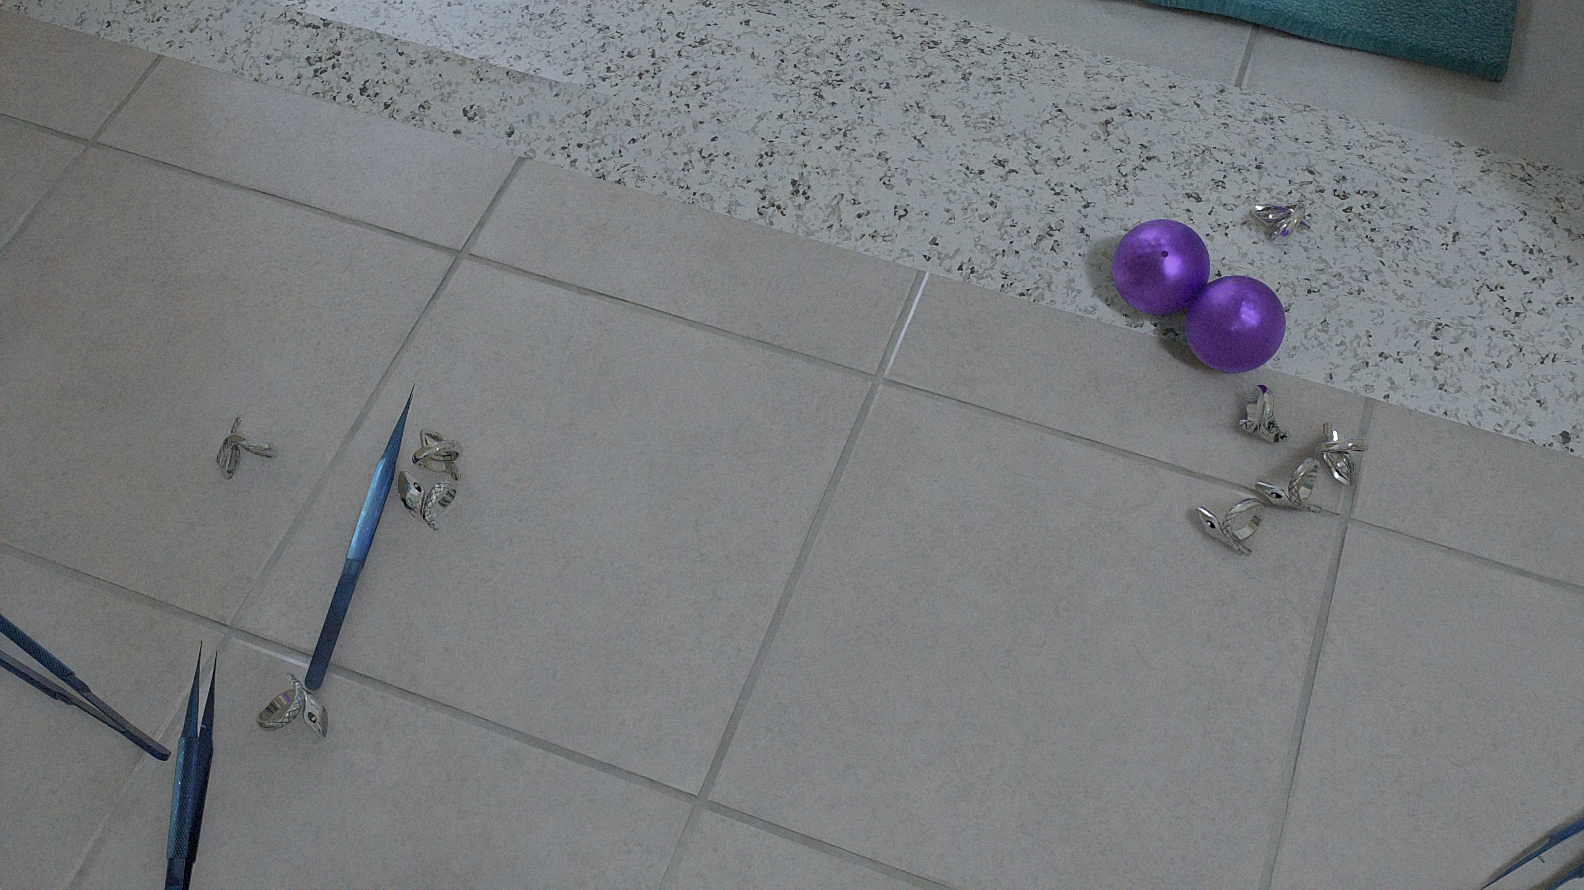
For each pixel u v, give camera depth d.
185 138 0.783
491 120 0.782
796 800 0.598
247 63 0.807
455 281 0.733
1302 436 0.682
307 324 0.721
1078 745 0.608
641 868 0.585
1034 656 0.628
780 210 0.750
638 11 0.812
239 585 0.650
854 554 0.654
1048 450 0.679
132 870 0.587
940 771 0.604
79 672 0.630
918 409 0.691
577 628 0.638
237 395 0.700
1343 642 0.630
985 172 0.751
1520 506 0.662
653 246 0.742
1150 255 0.680
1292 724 0.612
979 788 0.600
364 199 0.760
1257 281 0.677
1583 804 0.593
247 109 0.793
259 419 0.693
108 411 0.697
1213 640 0.631
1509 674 0.621
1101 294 0.720
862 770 0.604
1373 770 0.601
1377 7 0.807
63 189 0.766
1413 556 0.650
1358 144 0.763
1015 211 0.739
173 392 0.702
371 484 0.657
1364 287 0.711
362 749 0.611
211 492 0.674
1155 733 0.611
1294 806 0.594
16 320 0.724
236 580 0.651
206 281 0.735
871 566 0.651
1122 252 0.691
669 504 0.668
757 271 0.734
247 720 0.618
